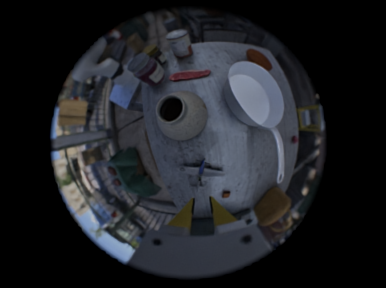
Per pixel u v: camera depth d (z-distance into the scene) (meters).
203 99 0.222
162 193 1.319
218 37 0.305
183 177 0.277
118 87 0.360
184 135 0.209
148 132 0.271
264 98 0.170
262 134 0.202
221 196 0.268
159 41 0.736
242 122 0.212
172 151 0.266
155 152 0.279
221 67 0.184
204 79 0.207
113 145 1.213
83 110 0.454
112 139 1.193
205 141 0.243
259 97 0.176
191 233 0.226
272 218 0.101
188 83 0.218
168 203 1.287
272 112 0.156
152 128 0.265
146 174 1.260
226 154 0.238
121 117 1.204
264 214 0.154
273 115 0.150
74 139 0.323
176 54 0.174
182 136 0.213
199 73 0.196
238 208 0.268
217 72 0.193
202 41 0.396
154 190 1.194
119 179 0.747
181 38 0.094
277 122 0.123
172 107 0.231
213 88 0.209
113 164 0.704
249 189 0.242
